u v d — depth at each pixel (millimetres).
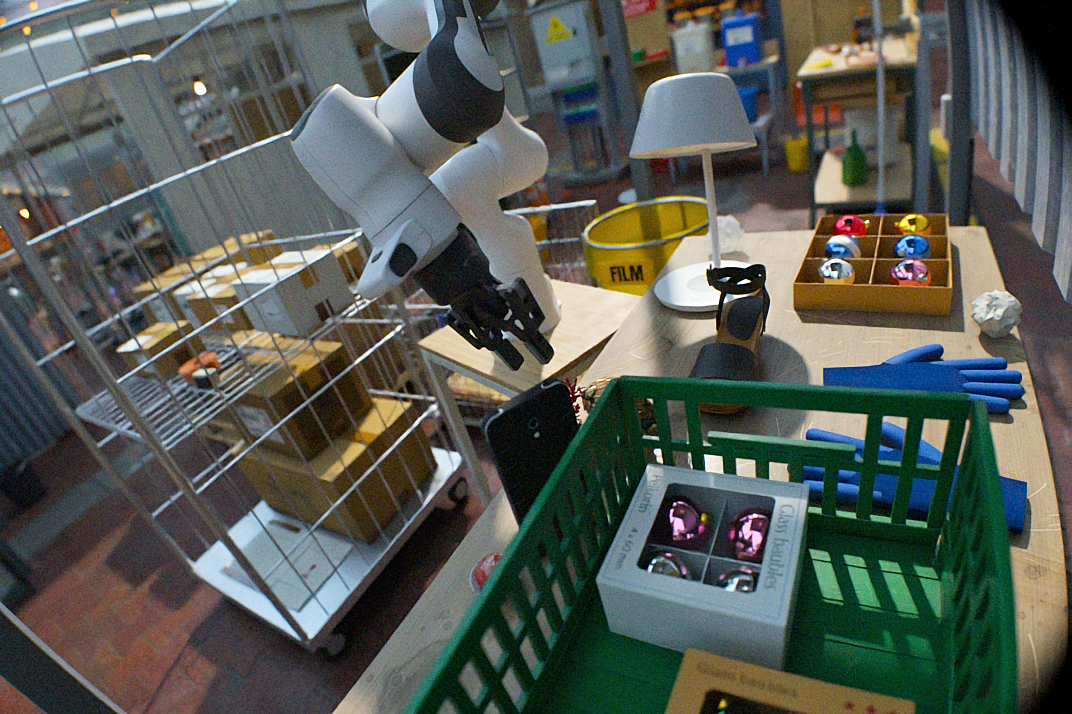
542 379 997
